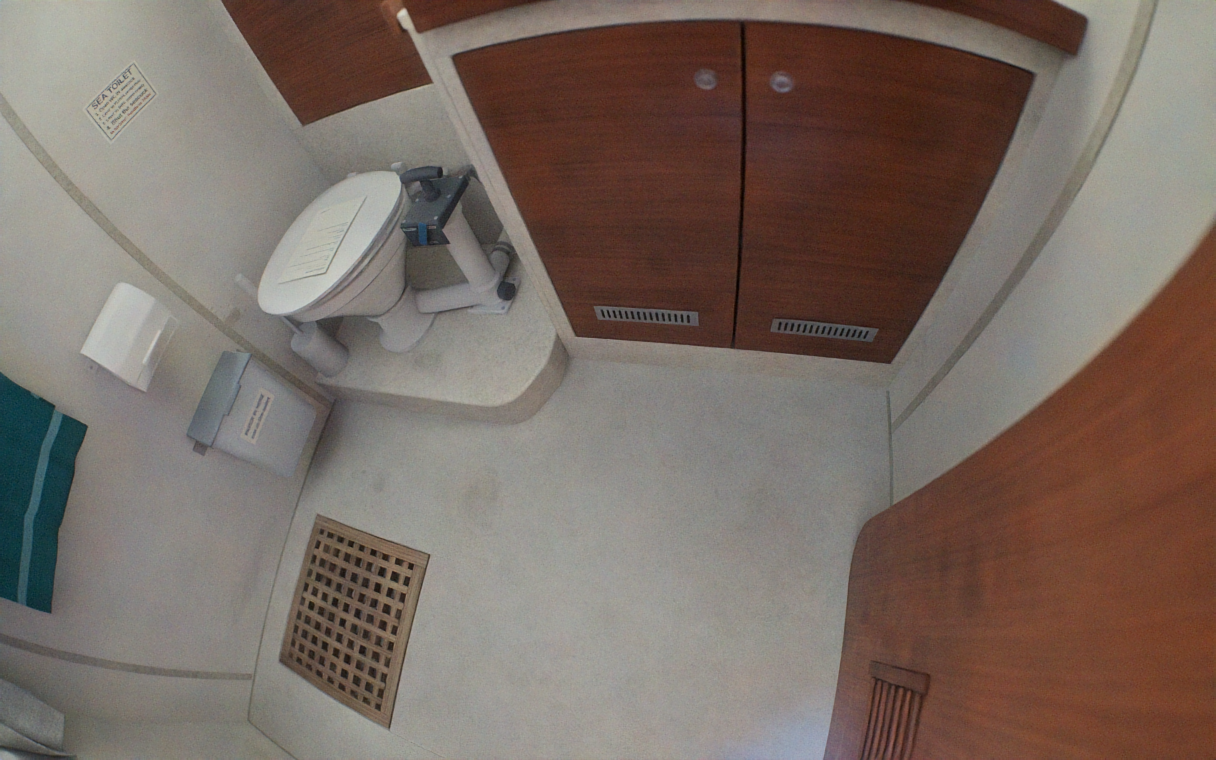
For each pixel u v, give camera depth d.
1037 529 0.249
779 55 0.373
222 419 0.708
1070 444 0.224
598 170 0.574
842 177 0.489
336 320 1.160
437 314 1.103
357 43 0.655
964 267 0.546
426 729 0.737
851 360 0.846
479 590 0.869
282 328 0.975
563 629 0.805
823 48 0.350
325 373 1.064
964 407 0.545
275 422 0.856
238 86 0.675
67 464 0.392
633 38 0.393
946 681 0.322
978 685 0.266
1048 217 0.326
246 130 0.741
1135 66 0.129
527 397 0.973
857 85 0.374
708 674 0.718
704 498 0.877
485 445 1.024
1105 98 0.187
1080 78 0.213
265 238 0.878
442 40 0.415
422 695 0.775
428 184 0.766
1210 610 0.060
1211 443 0.086
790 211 0.563
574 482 0.944
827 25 0.330
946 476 0.434
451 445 1.041
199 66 0.555
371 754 0.714
